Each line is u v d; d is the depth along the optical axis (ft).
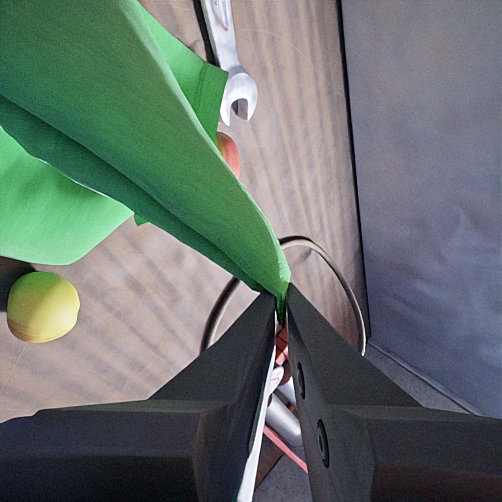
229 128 1.265
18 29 0.451
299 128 1.518
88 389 1.355
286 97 1.387
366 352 3.627
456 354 2.665
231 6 1.072
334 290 2.531
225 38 1.058
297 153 1.582
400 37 1.275
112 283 1.217
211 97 1.054
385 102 1.509
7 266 0.964
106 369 1.373
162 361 1.579
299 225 1.850
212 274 1.549
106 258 1.158
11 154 0.781
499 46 1.107
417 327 2.781
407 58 1.311
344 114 1.691
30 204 0.808
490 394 2.756
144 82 0.465
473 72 1.197
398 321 2.934
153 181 0.412
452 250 1.881
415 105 1.424
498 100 1.207
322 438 0.244
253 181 1.467
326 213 1.983
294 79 1.375
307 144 1.602
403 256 2.222
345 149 1.829
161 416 0.167
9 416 1.176
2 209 0.784
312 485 0.302
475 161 1.421
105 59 0.462
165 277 1.369
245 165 1.396
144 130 0.418
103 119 0.418
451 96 1.301
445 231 1.816
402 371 3.457
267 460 3.154
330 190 1.905
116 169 0.471
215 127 1.038
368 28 1.330
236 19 1.101
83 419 0.168
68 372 1.257
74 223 0.867
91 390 1.368
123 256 1.198
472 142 1.372
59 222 0.852
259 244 0.388
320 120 1.590
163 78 0.513
